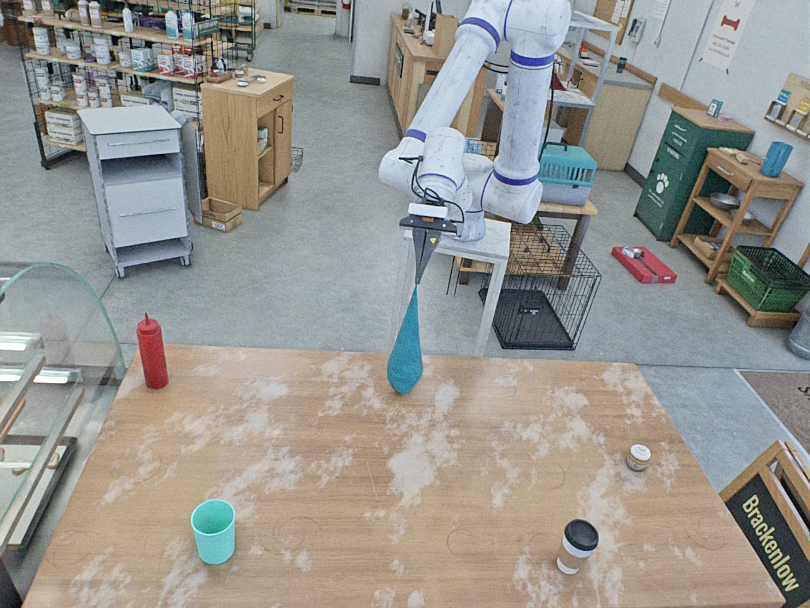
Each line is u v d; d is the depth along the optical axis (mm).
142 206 3186
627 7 6157
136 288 3302
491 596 1059
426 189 1351
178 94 4052
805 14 3806
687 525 1243
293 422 1363
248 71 4300
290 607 999
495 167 1975
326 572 1061
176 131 3072
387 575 1070
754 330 3720
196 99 3930
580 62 6198
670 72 5361
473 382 1560
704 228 4683
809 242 3682
